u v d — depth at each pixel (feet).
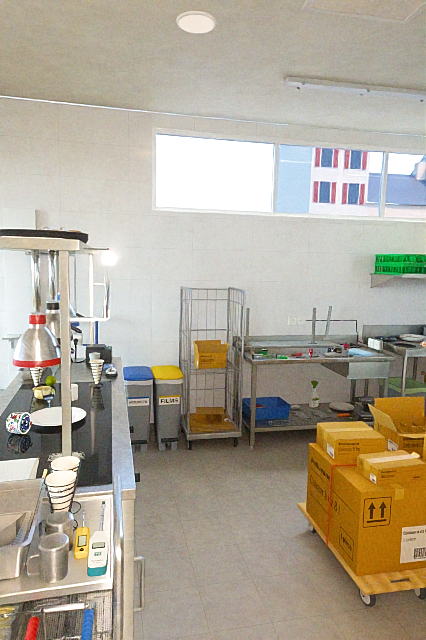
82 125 13.266
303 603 7.621
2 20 8.681
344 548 7.929
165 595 7.715
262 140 14.525
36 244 4.695
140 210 13.925
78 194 13.483
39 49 9.799
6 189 13.056
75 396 8.380
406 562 7.742
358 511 7.466
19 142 12.972
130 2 7.913
